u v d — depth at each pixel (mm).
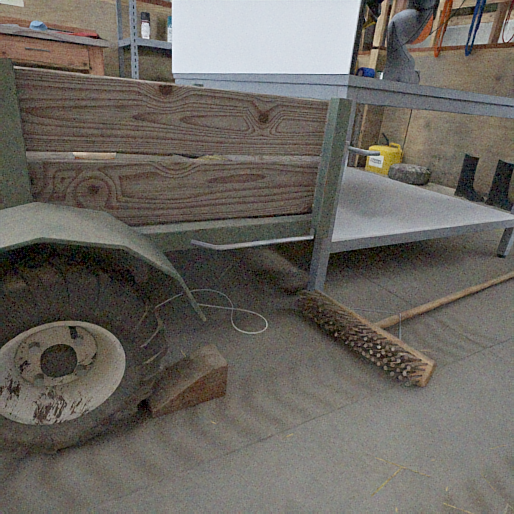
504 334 1309
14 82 602
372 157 4250
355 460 791
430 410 943
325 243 1340
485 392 1024
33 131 669
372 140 4455
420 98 1292
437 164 3886
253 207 957
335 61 1143
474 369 1113
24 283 591
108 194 773
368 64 4490
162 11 2911
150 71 3029
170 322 1192
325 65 1183
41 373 706
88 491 680
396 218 1675
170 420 841
